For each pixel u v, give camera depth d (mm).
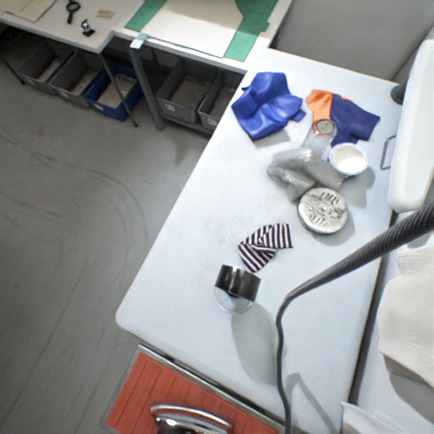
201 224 772
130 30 1252
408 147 638
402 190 599
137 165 1907
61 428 1351
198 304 691
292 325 662
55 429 1351
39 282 1632
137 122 2051
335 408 595
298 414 595
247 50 1157
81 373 1438
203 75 1918
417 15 1163
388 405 529
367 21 1265
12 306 1587
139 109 2098
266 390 614
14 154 1998
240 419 602
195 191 813
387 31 1266
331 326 657
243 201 792
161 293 706
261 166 833
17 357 1483
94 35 1341
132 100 2038
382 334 528
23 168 1947
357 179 800
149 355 664
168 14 1267
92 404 1382
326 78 952
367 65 1448
